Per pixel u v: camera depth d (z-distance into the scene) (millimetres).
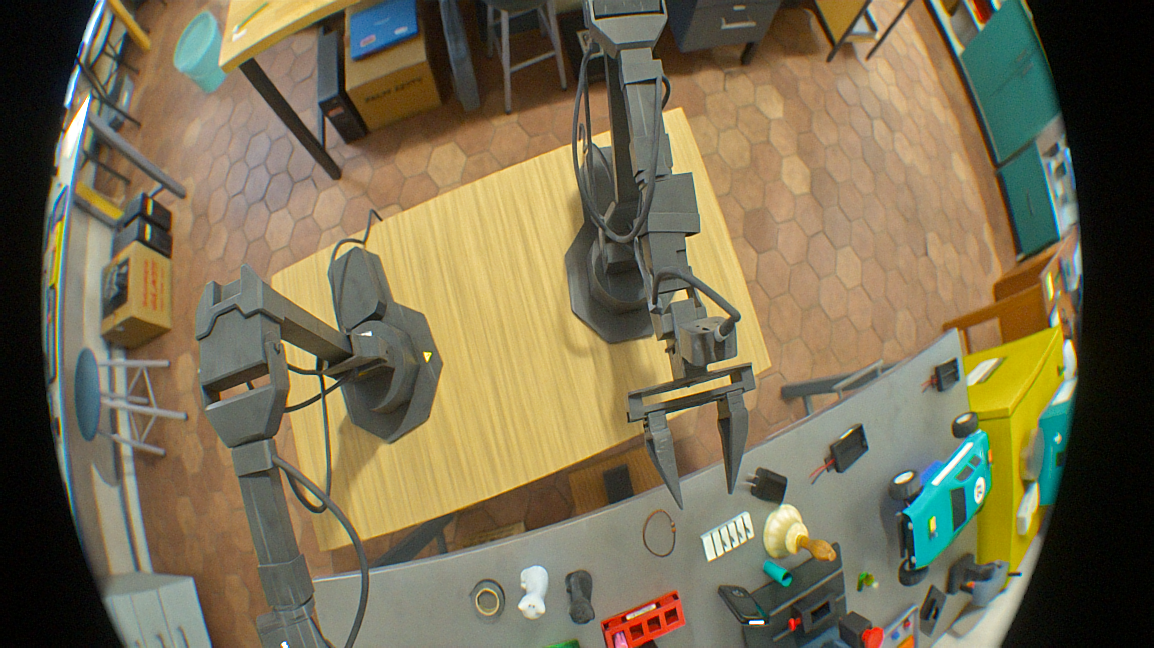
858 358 1597
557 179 839
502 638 624
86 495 965
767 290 1644
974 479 518
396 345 695
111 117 1813
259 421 322
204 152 1742
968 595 604
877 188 1745
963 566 599
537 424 756
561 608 635
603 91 1791
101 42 1420
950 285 1666
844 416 694
